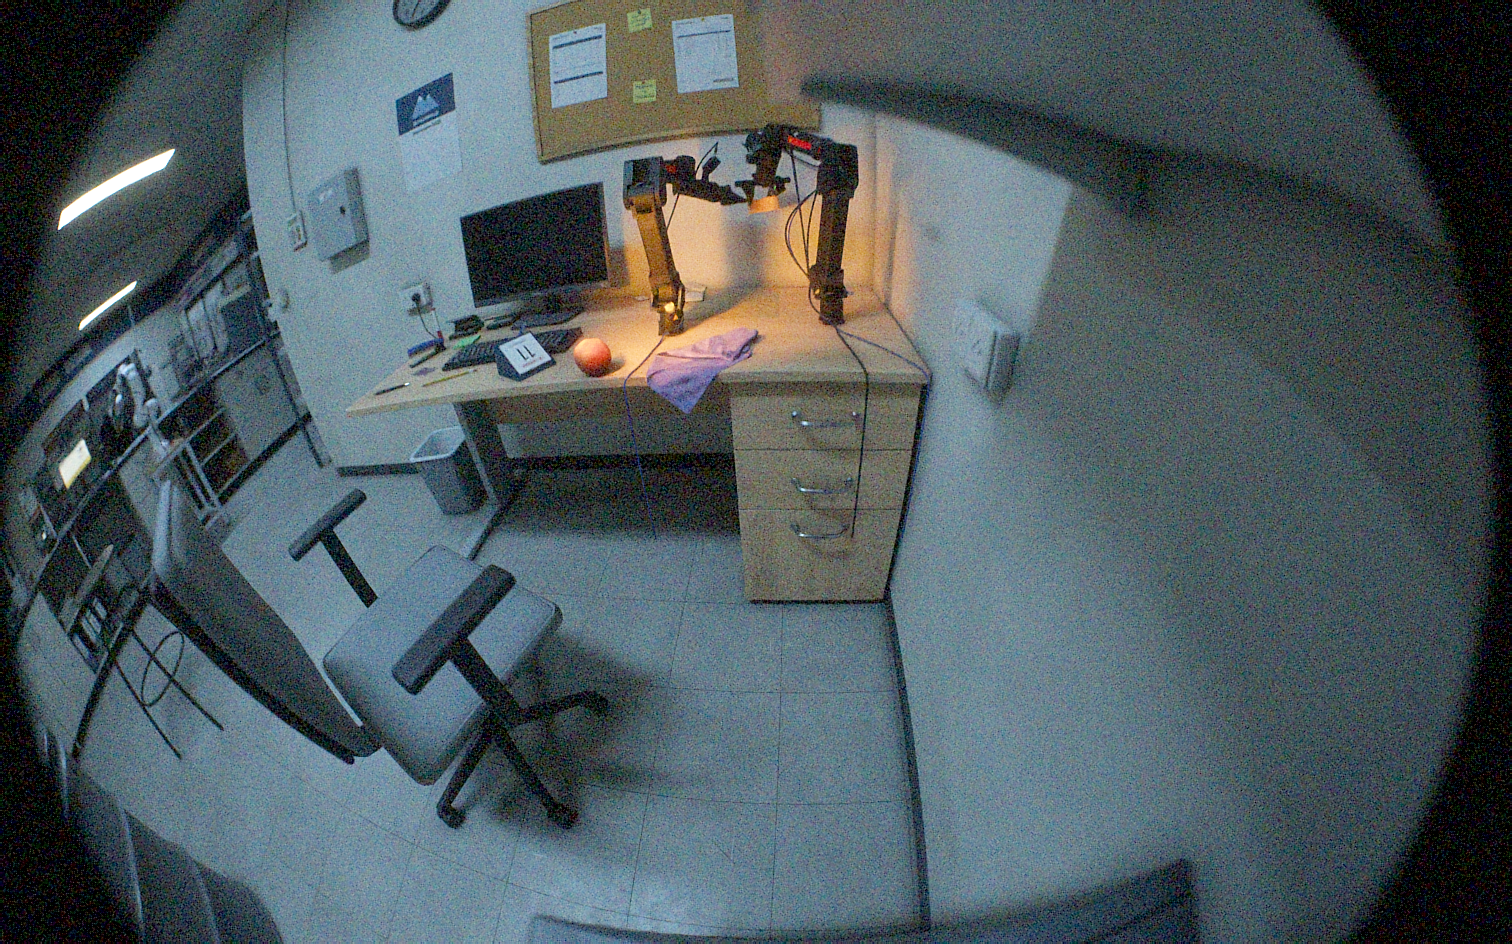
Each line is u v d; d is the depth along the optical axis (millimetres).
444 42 890
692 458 1962
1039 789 405
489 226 1201
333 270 1421
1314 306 101
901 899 712
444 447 1839
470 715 646
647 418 1861
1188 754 200
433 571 892
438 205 1310
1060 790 363
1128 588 314
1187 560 241
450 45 904
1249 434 176
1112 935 137
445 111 1077
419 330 1632
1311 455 122
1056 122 225
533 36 934
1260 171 106
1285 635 135
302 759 859
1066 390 418
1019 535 540
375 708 620
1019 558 538
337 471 2156
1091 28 68
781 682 1184
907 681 1062
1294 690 117
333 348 1667
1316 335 105
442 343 1296
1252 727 145
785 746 1038
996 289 565
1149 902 143
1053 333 432
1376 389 64
